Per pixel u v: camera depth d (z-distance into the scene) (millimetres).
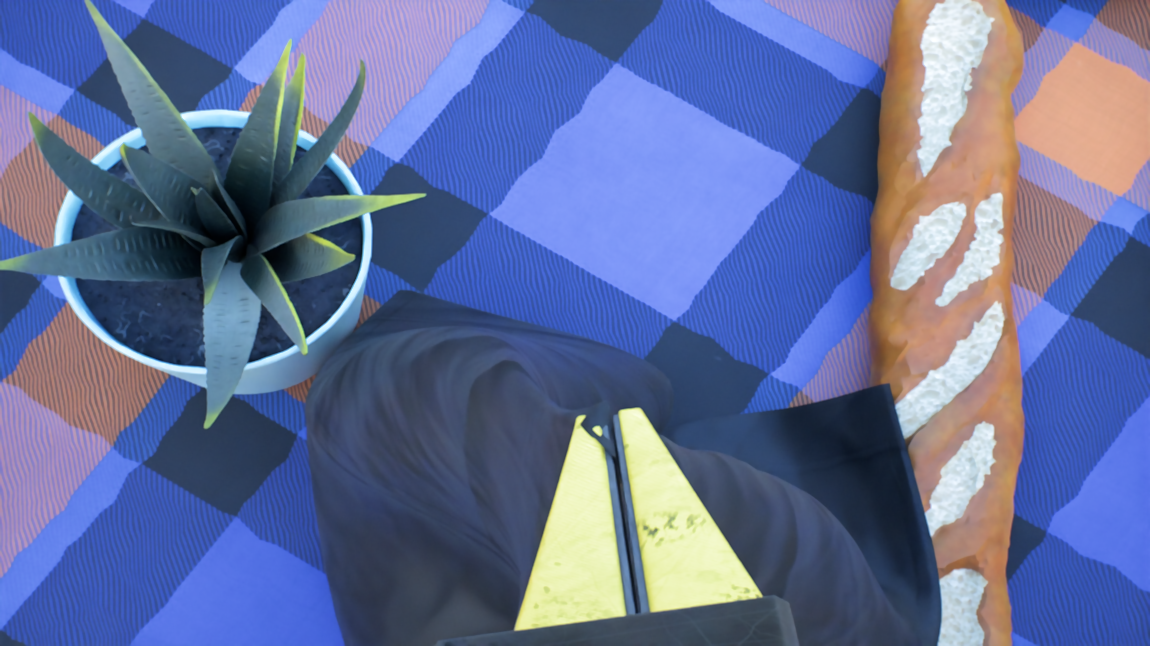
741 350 715
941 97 708
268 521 704
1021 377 694
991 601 674
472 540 587
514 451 494
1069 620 695
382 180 729
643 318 718
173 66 739
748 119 733
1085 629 694
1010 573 698
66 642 695
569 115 734
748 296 719
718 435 707
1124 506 703
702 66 737
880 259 702
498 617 624
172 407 712
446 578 631
